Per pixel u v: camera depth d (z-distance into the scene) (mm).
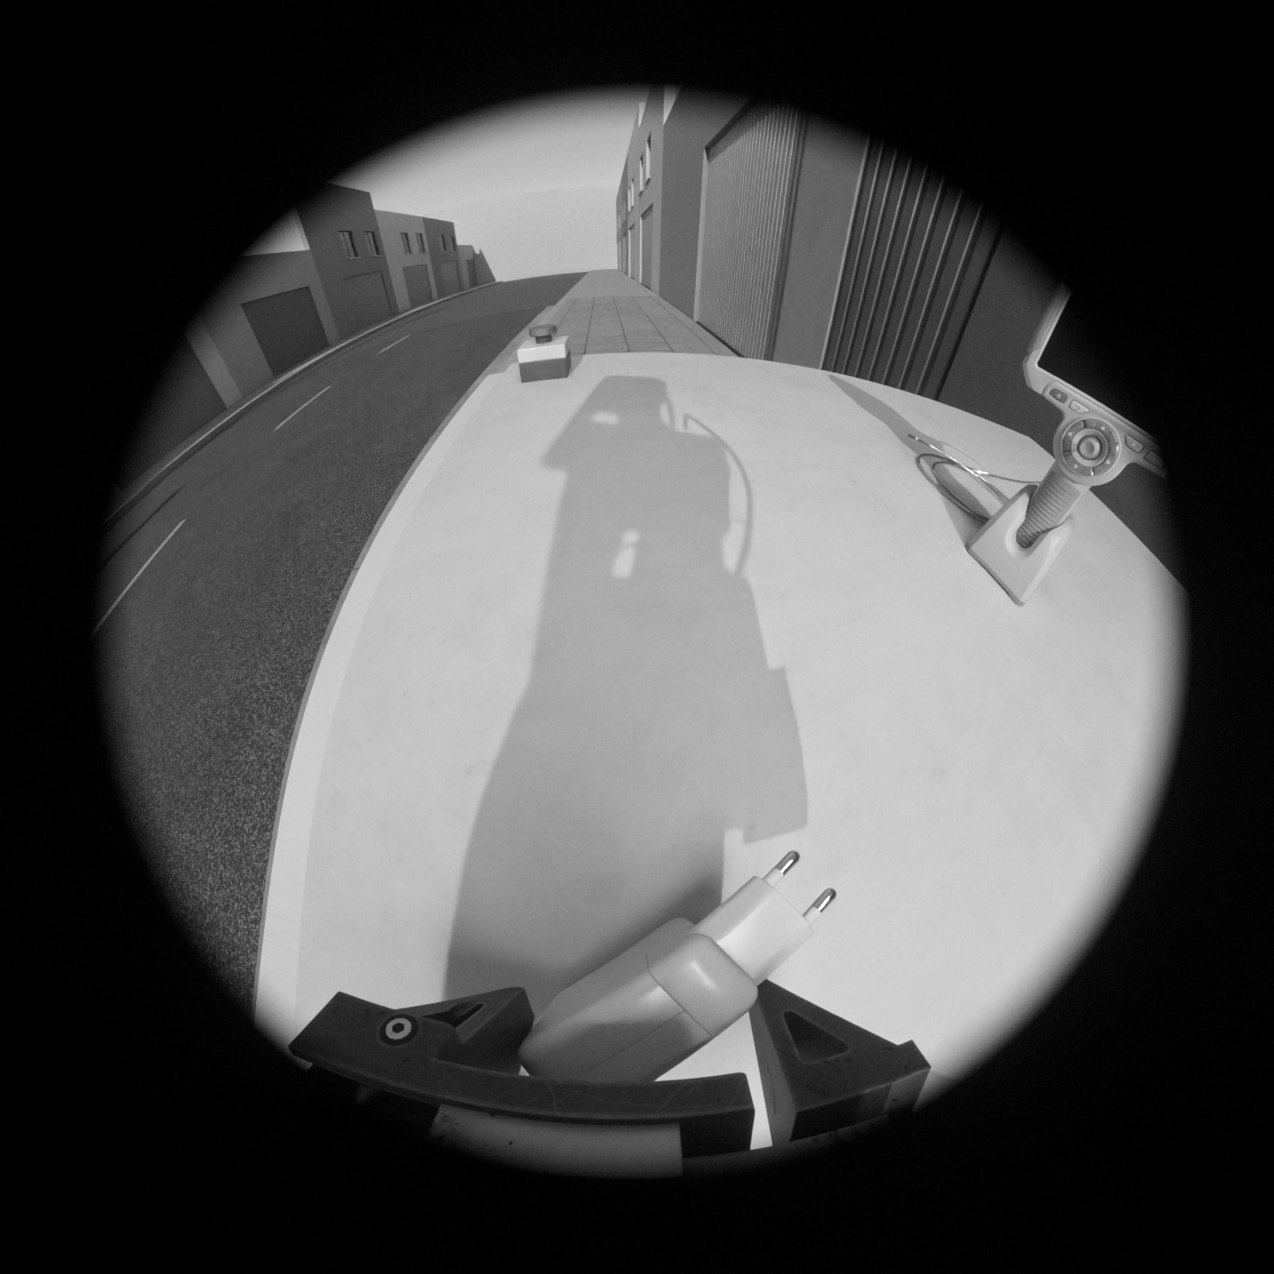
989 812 144
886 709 185
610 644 209
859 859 141
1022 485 390
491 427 372
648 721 184
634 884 140
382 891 127
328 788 153
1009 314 569
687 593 230
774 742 177
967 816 145
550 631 214
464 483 304
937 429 460
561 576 237
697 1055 93
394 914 122
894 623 220
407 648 206
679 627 216
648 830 154
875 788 160
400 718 180
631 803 161
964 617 224
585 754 174
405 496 305
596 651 207
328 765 160
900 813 151
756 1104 77
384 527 279
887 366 1221
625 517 270
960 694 188
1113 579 275
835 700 190
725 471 311
